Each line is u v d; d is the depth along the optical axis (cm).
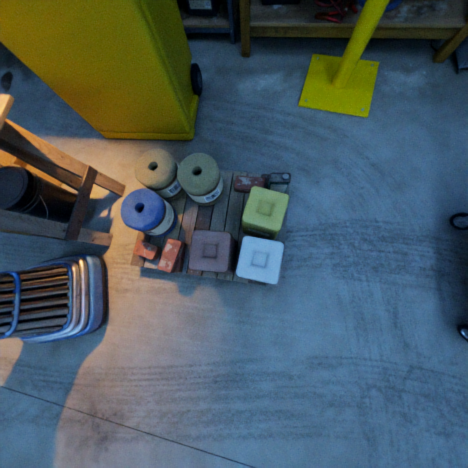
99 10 74.7
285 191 113.8
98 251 135.5
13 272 87.4
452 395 98.5
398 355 104.4
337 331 109.8
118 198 142.8
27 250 141.5
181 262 111.6
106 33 82.1
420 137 128.9
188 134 139.8
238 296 119.4
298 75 149.4
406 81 138.7
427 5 124.2
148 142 150.6
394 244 116.5
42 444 113.2
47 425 115.1
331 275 116.4
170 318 120.8
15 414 118.3
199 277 124.4
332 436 100.0
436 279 110.2
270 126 142.4
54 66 99.3
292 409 104.2
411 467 94.2
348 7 130.5
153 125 133.8
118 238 136.0
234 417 106.2
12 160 123.5
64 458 110.5
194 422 107.6
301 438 101.1
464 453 93.3
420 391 100.1
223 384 110.1
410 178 123.8
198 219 120.0
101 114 129.0
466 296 107.0
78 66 97.9
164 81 100.9
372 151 130.3
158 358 116.6
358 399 102.1
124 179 145.7
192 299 121.9
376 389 102.3
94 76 102.3
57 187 128.9
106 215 140.8
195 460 103.9
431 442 95.4
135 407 112.3
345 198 125.4
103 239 130.2
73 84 108.6
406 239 116.4
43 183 117.5
